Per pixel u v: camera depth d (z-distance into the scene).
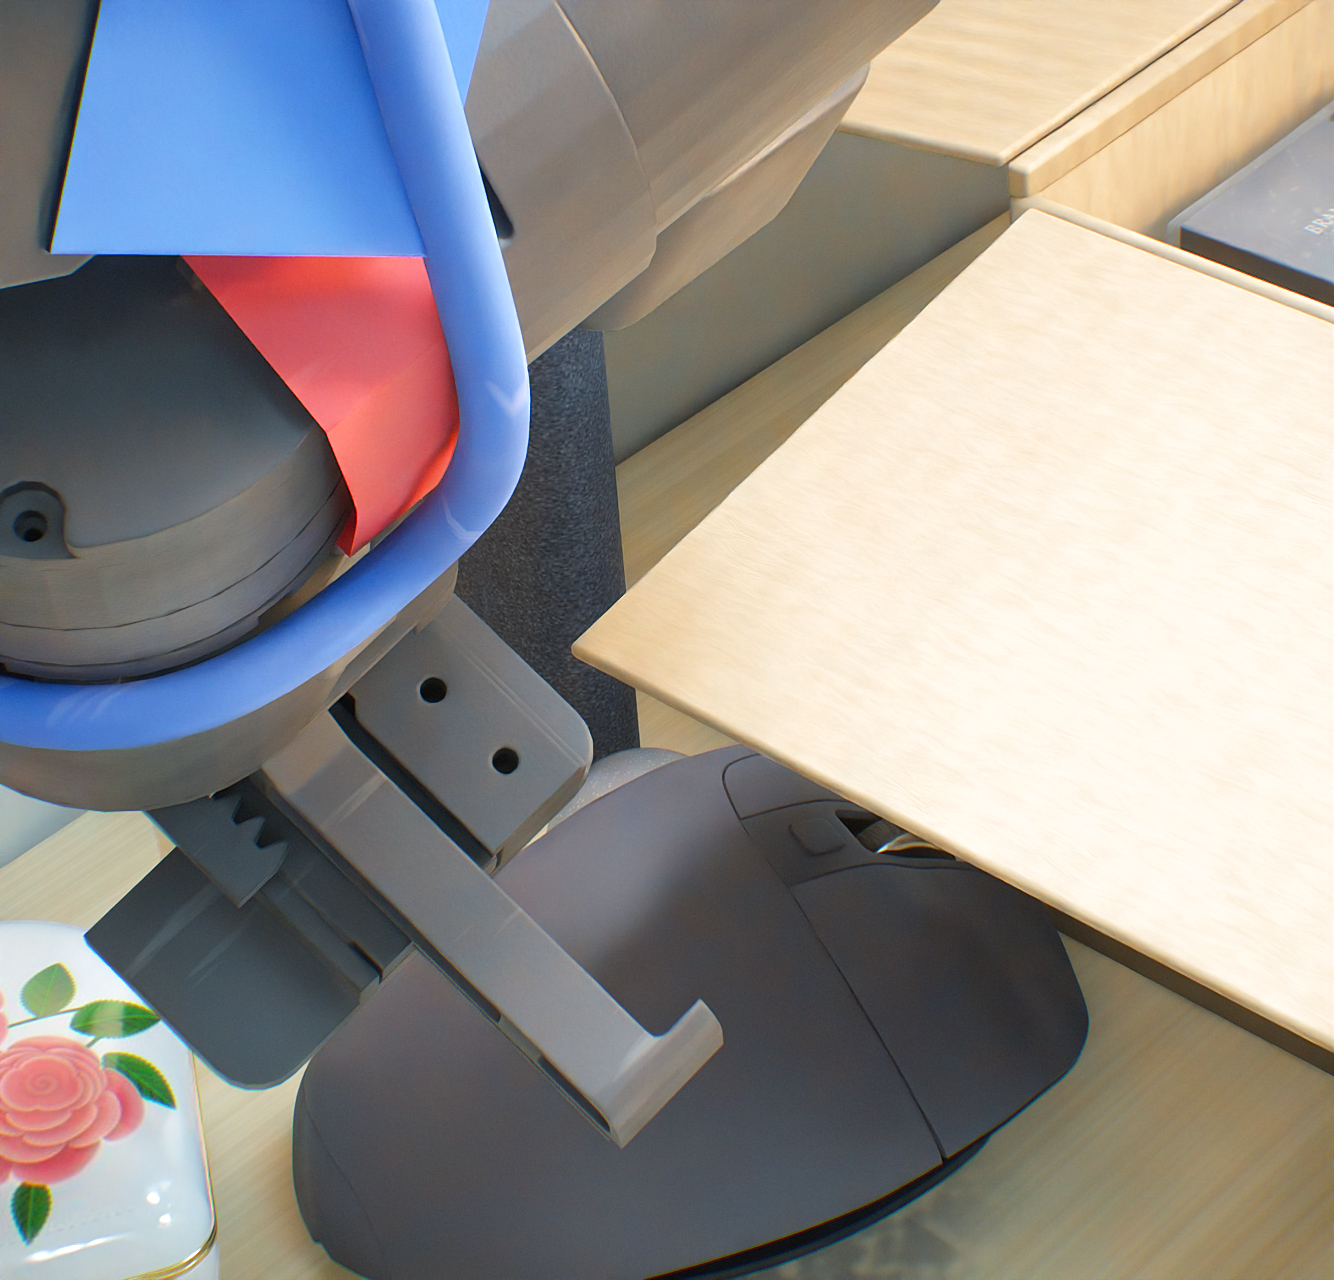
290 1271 0.552
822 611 0.467
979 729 0.447
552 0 0.312
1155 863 0.426
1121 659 0.451
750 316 0.740
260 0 0.281
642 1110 0.406
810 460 0.488
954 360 0.497
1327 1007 0.406
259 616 0.361
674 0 0.320
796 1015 0.535
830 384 0.737
